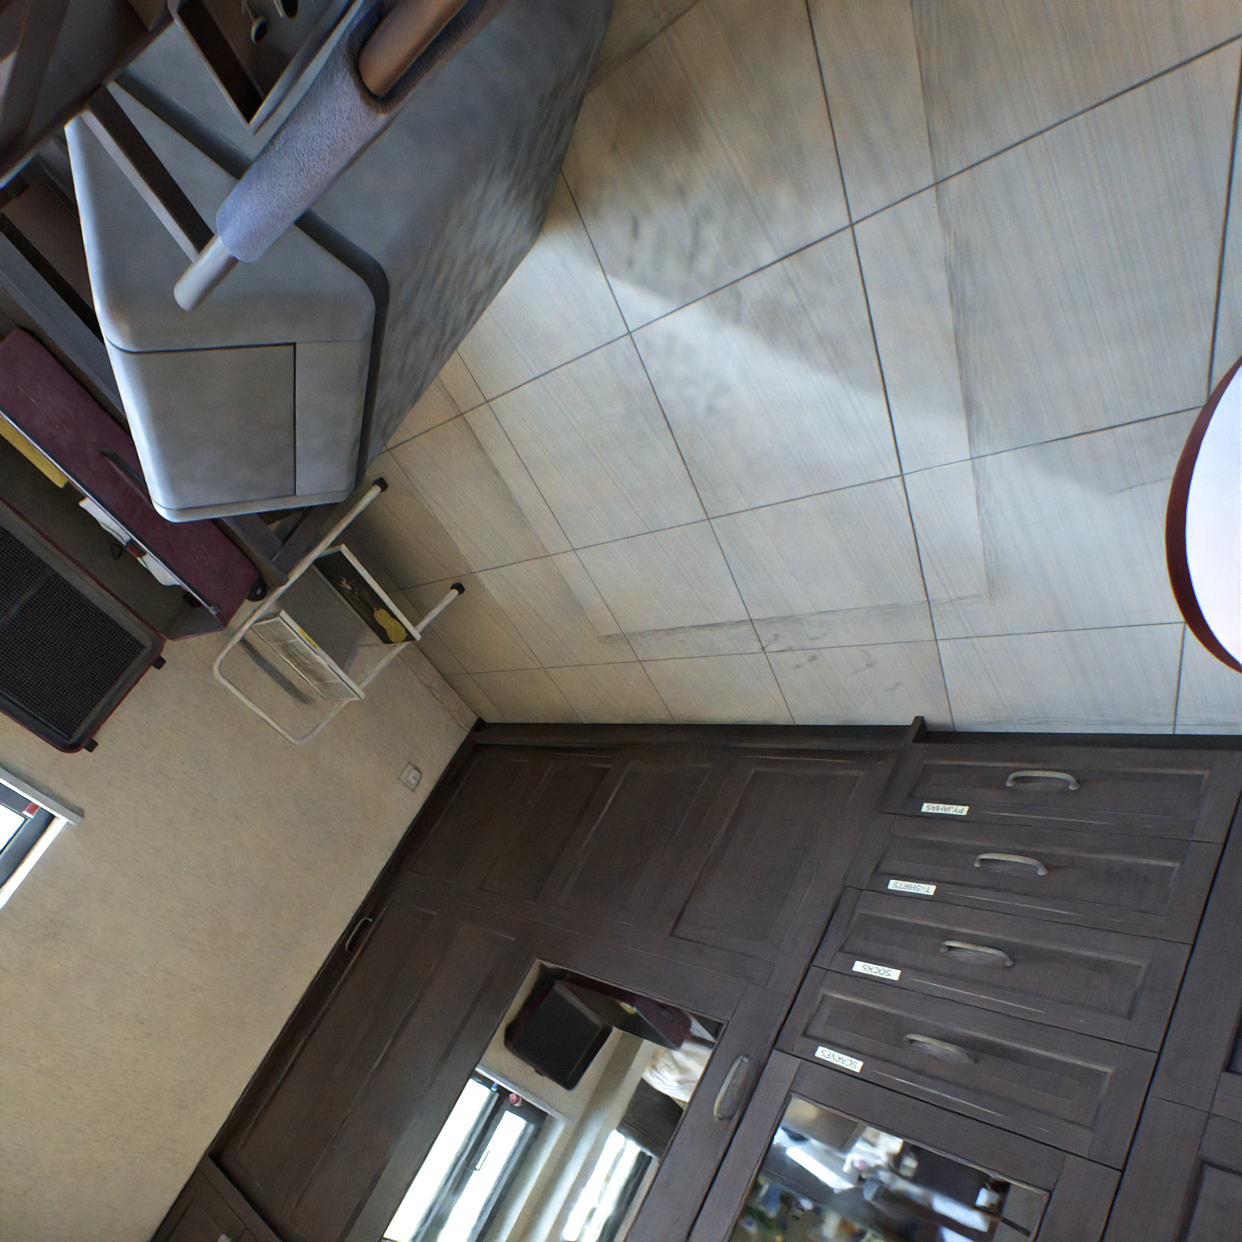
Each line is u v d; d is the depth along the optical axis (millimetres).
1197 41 761
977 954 1424
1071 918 1360
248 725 2377
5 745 1944
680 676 2107
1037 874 1435
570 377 1457
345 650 2557
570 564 1930
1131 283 942
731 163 1039
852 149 964
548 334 1401
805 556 1546
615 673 2254
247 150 769
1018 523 1271
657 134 1053
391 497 2058
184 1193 2506
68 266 1512
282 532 2327
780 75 937
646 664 2138
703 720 2237
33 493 1759
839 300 1117
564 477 1685
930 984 1445
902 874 1603
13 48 423
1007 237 963
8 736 1944
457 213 871
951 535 1349
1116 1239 1104
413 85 446
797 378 1245
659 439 1478
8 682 1900
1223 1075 1128
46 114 539
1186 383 1000
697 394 1358
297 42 554
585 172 1138
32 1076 2149
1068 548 1265
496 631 2382
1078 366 1042
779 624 1747
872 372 1180
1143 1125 1152
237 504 1039
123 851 2195
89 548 1859
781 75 937
